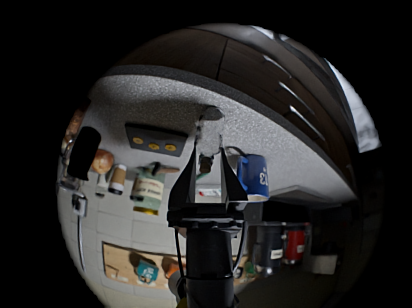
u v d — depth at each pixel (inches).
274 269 23.20
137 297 18.53
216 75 9.28
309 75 25.16
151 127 9.08
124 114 7.24
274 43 17.69
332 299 55.36
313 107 22.27
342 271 70.57
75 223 15.43
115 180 14.93
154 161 15.26
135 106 6.75
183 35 9.73
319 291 50.19
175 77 5.41
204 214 5.41
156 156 14.01
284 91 15.38
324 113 28.98
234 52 13.01
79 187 11.32
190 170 6.21
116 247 19.54
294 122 13.33
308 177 16.29
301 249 28.27
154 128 9.16
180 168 17.07
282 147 10.85
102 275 15.97
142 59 6.17
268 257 24.12
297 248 28.34
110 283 16.37
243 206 6.15
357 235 69.87
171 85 5.63
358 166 67.77
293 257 27.99
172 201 5.40
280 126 8.47
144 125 8.86
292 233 30.07
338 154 23.30
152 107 7.14
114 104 5.98
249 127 9.03
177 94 6.34
